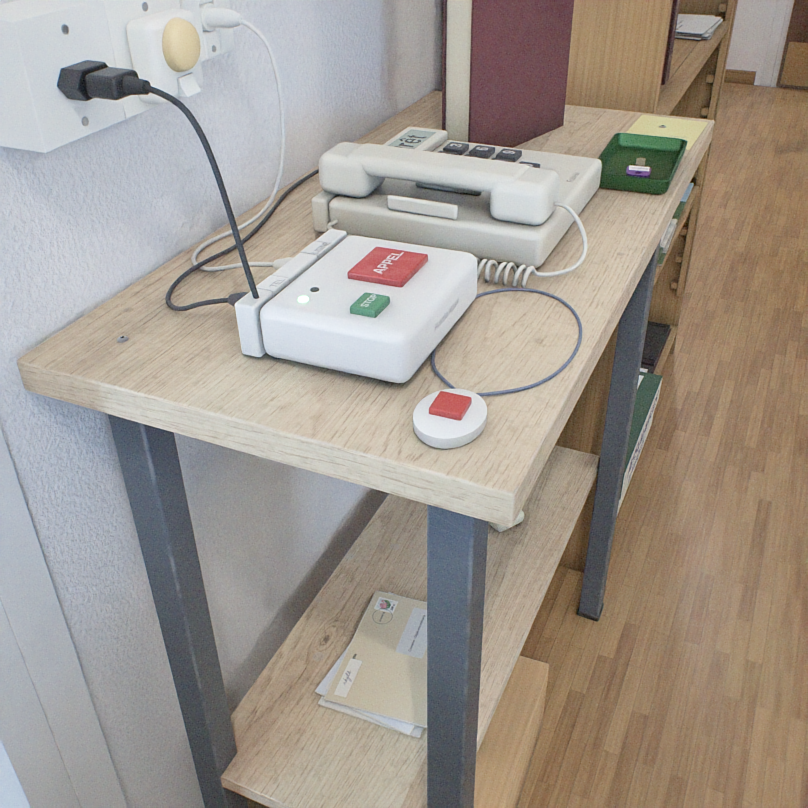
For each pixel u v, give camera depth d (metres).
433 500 0.494
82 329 0.622
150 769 0.884
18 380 0.610
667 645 1.365
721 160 3.195
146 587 0.807
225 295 0.662
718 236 2.640
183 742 0.933
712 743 1.223
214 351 0.594
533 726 1.139
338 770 0.865
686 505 1.636
